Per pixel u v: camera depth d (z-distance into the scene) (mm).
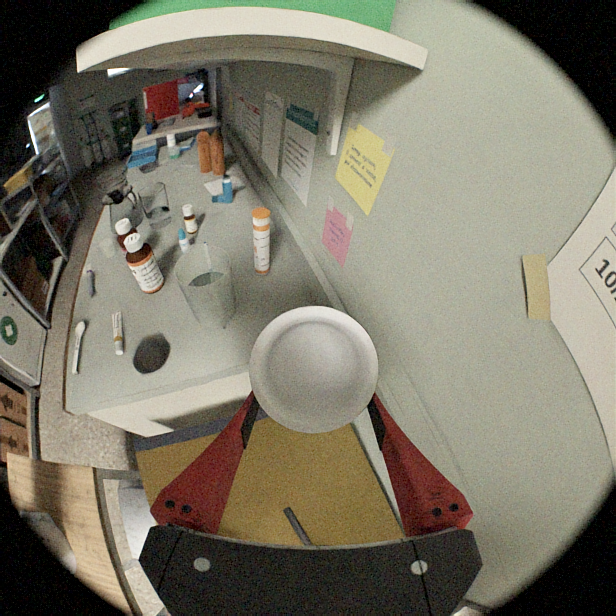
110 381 328
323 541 310
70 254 1617
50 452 758
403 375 295
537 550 88
